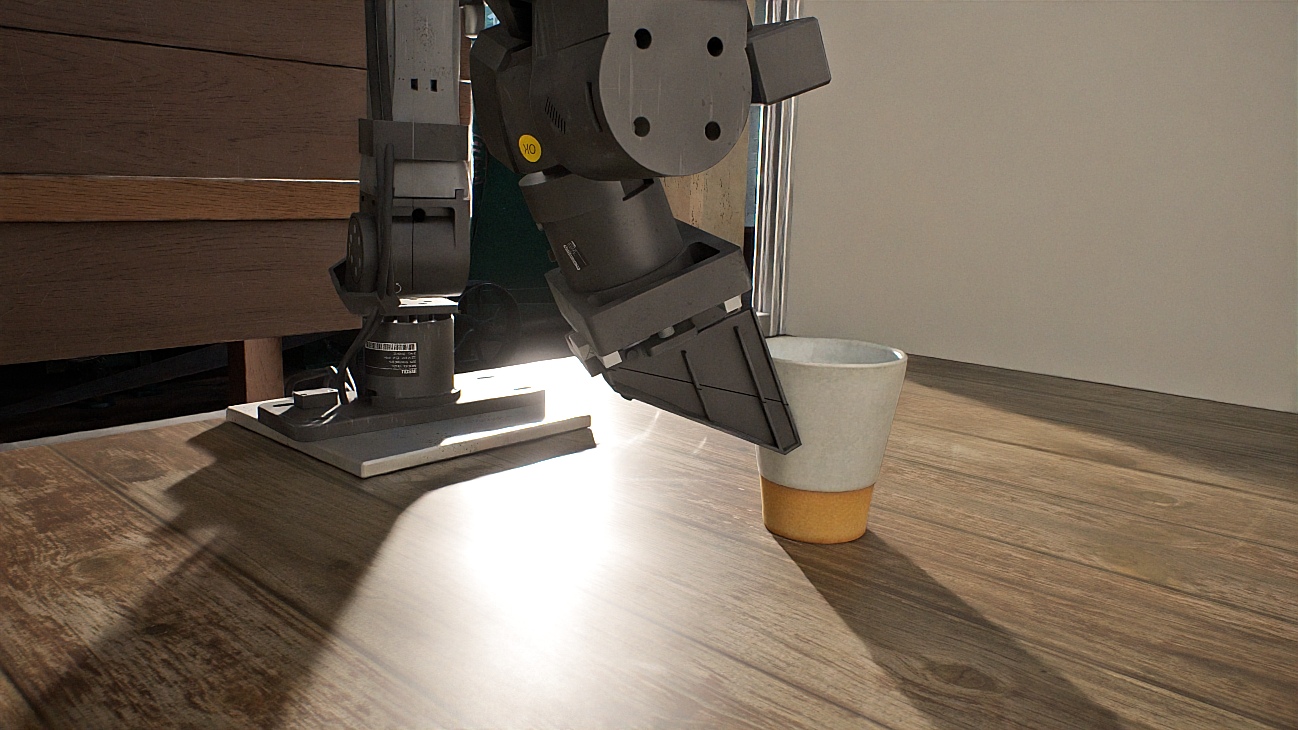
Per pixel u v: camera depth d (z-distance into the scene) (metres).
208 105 1.137
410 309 0.633
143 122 1.088
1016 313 0.929
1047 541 0.479
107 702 0.311
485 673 0.336
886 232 1.014
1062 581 0.430
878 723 0.312
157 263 1.140
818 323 1.086
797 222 1.089
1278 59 0.761
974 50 0.927
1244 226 0.790
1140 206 0.842
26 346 1.053
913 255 0.996
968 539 0.479
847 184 1.039
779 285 1.102
